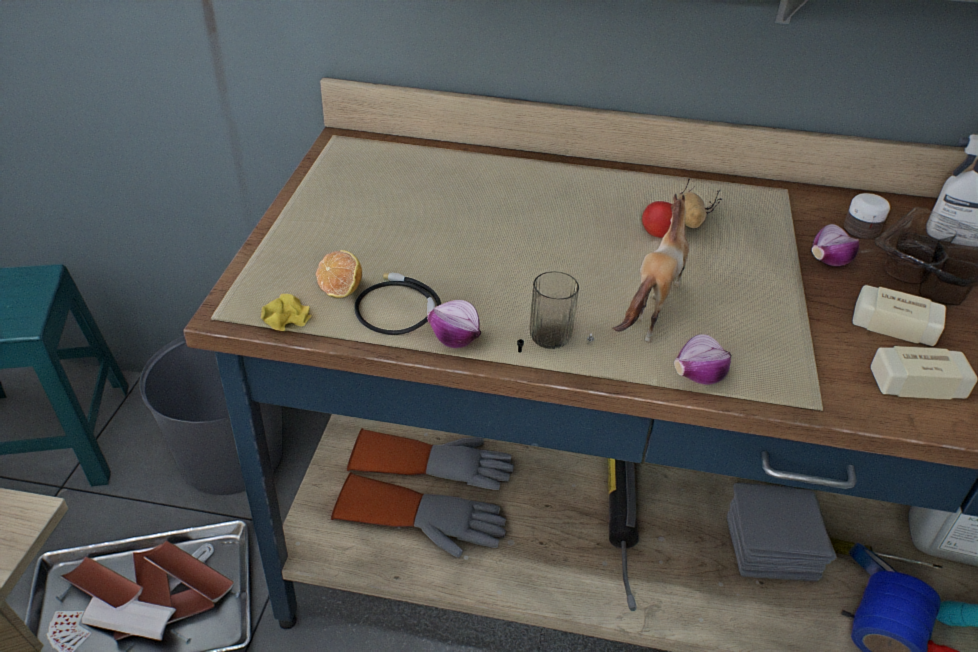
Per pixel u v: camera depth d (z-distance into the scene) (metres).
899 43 1.508
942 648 1.605
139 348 2.372
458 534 1.764
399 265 1.428
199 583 1.900
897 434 1.176
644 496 1.877
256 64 1.758
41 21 1.788
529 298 1.372
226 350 1.302
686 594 1.697
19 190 2.089
